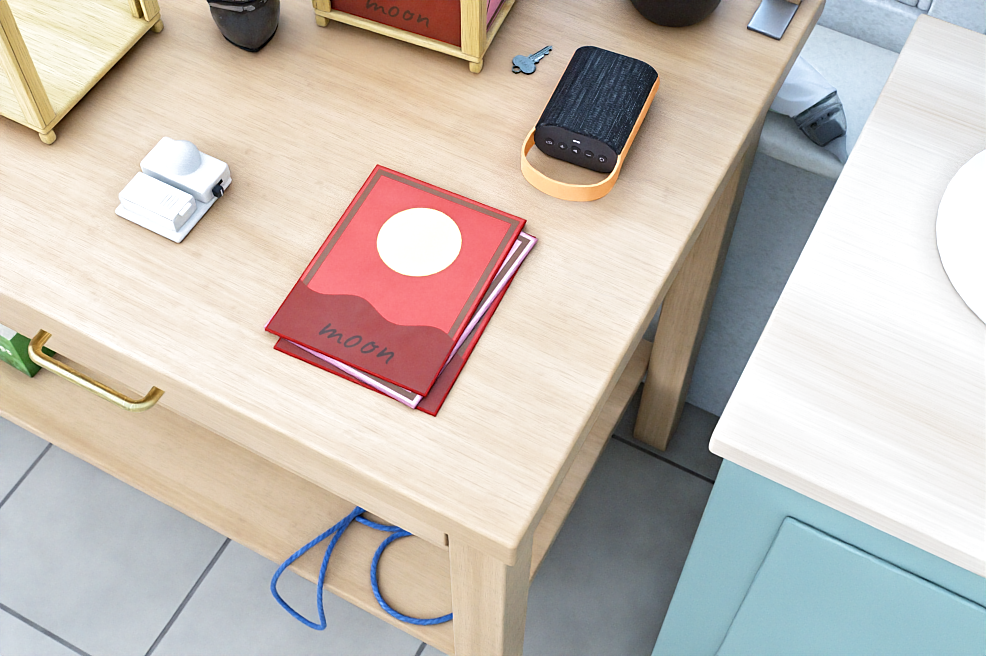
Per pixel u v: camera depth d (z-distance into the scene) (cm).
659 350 152.3
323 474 94.6
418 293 88.1
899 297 86.8
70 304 87.9
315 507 145.7
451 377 84.8
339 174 94.8
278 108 98.4
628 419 174.3
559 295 88.9
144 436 150.5
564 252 91.0
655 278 89.8
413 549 143.0
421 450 81.9
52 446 170.8
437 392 84.1
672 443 172.3
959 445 80.4
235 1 95.3
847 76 128.3
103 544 163.0
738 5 105.6
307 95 99.2
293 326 86.4
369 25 101.0
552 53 102.1
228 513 145.2
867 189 92.1
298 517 145.0
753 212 138.2
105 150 95.8
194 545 163.1
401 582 140.8
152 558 162.0
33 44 99.1
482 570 93.1
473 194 93.9
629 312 88.2
